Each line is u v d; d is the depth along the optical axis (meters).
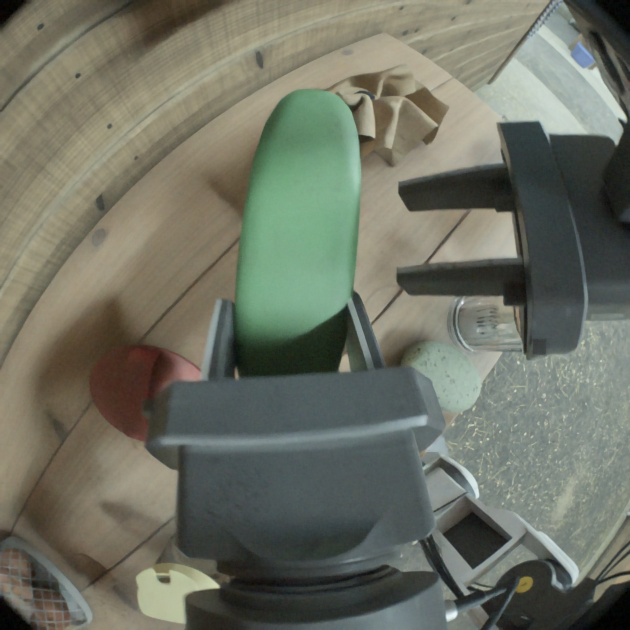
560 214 0.086
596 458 1.262
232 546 0.066
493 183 0.119
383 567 0.072
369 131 0.260
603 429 1.288
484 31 0.615
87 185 0.246
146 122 0.250
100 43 0.126
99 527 0.253
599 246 0.076
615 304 0.075
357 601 0.053
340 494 0.080
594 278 0.077
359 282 0.313
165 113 0.260
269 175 0.148
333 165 0.150
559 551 0.238
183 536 0.067
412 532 0.070
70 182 0.222
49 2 0.052
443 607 0.052
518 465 1.213
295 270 0.152
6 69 0.070
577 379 1.297
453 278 0.122
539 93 1.577
